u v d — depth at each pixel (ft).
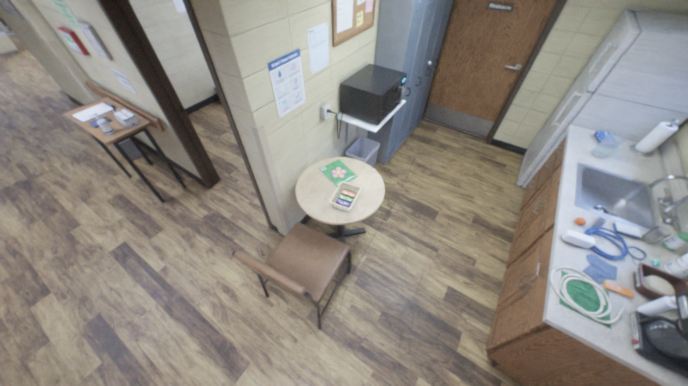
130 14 6.012
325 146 7.858
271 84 5.044
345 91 7.062
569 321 4.001
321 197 6.480
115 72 7.813
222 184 10.129
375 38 7.691
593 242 4.676
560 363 4.544
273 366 6.088
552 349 4.426
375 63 8.247
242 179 10.314
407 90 9.154
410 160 11.070
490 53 9.987
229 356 6.227
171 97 7.442
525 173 9.412
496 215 9.069
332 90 6.916
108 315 6.869
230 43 4.045
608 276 4.474
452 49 10.631
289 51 5.082
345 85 6.936
